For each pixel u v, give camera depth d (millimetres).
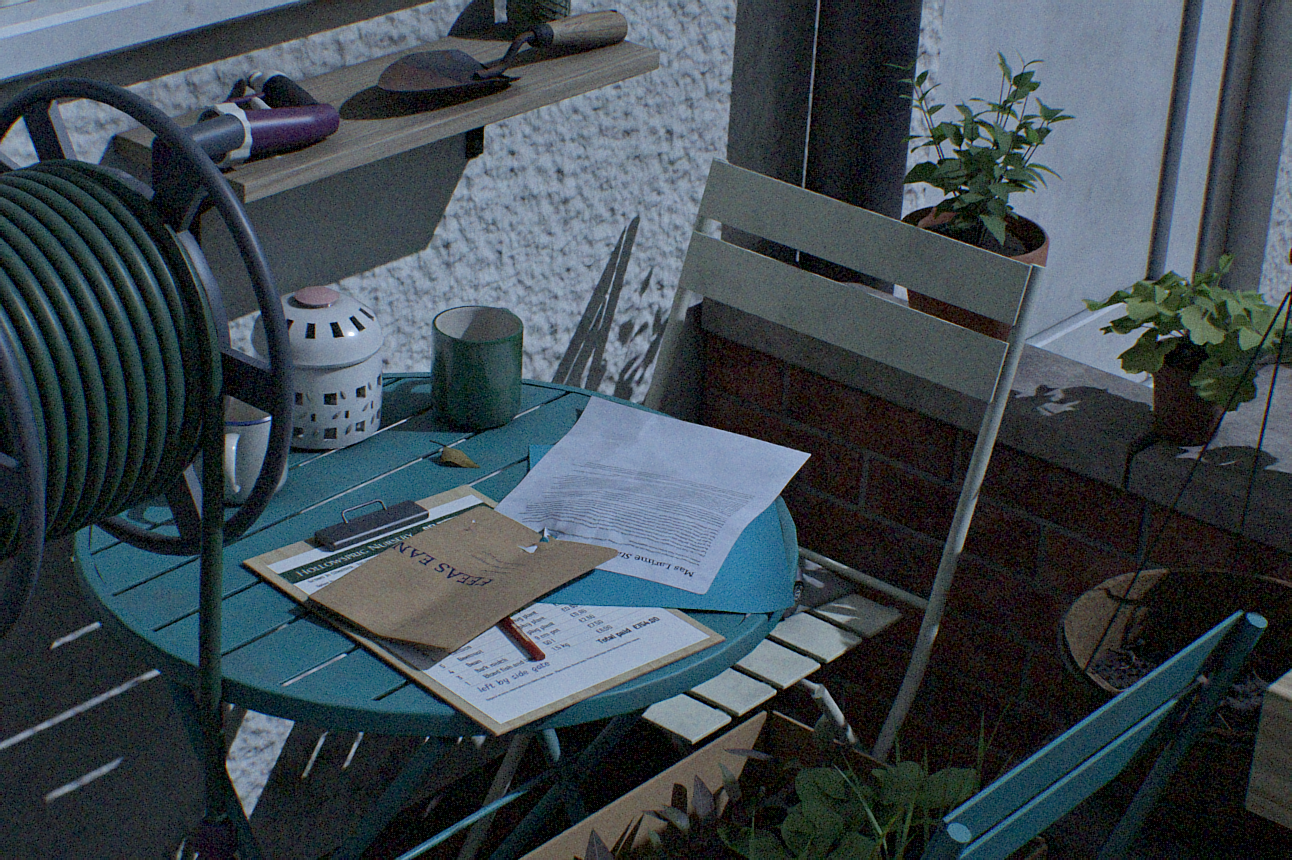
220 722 2096
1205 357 2756
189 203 1967
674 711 2564
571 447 2460
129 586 2207
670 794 2321
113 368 1911
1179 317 2677
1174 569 2551
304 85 2450
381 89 2366
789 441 3034
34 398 1863
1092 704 2370
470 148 2670
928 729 3029
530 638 2153
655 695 2120
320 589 2183
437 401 2486
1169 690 2041
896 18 2951
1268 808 1962
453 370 2459
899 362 2741
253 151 2256
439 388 2478
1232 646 2076
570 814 2590
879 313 2755
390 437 2466
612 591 2225
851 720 3101
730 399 3077
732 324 3020
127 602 2181
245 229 1939
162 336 1944
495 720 2044
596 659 2130
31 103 2050
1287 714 1927
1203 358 2753
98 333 1904
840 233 2784
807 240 2807
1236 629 2565
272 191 2254
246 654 2119
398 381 2571
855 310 2772
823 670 3110
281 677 2092
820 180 3045
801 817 2215
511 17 2596
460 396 2467
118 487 1974
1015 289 2666
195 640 2134
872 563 3008
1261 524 2656
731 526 2306
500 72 2487
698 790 2259
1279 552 2670
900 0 2944
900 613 2754
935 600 2721
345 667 2110
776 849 2211
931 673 3007
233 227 1940
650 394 2927
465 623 2131
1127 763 2094
